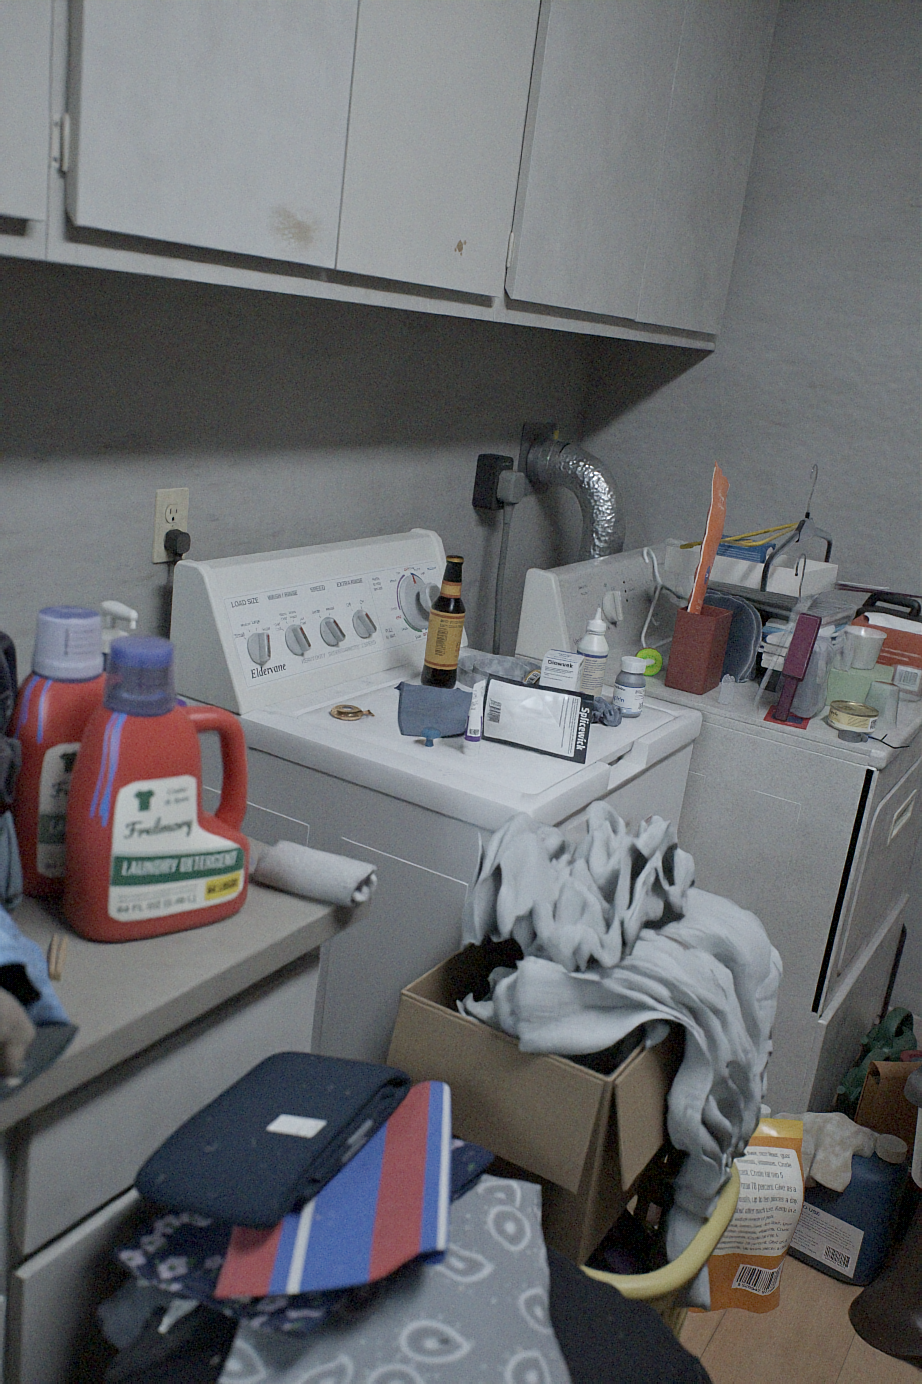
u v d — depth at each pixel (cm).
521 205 199.1
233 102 139.4
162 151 132.4
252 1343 103.7
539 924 141.6
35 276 162.1
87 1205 116.9
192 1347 105.1
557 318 221.9
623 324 246.1
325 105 152.5
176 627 194.0
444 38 169.6
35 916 126.2
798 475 289.0
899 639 252.8
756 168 281.0
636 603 271.3
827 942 223.7
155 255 137.9
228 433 201.3
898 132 265.0
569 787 179.0
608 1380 109.4
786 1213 205.2
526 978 134.8
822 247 277.0
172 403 188.9
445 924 178.3
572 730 187.6
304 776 186.6
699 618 229.9
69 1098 110.9
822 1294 217.3
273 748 188.4
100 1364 125.2
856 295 275.3
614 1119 138.0
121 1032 110.0
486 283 194.5
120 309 175.6
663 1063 144.4
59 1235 117.2
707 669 231.7
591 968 141.2
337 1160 115.4
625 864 144.5
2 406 162.7
